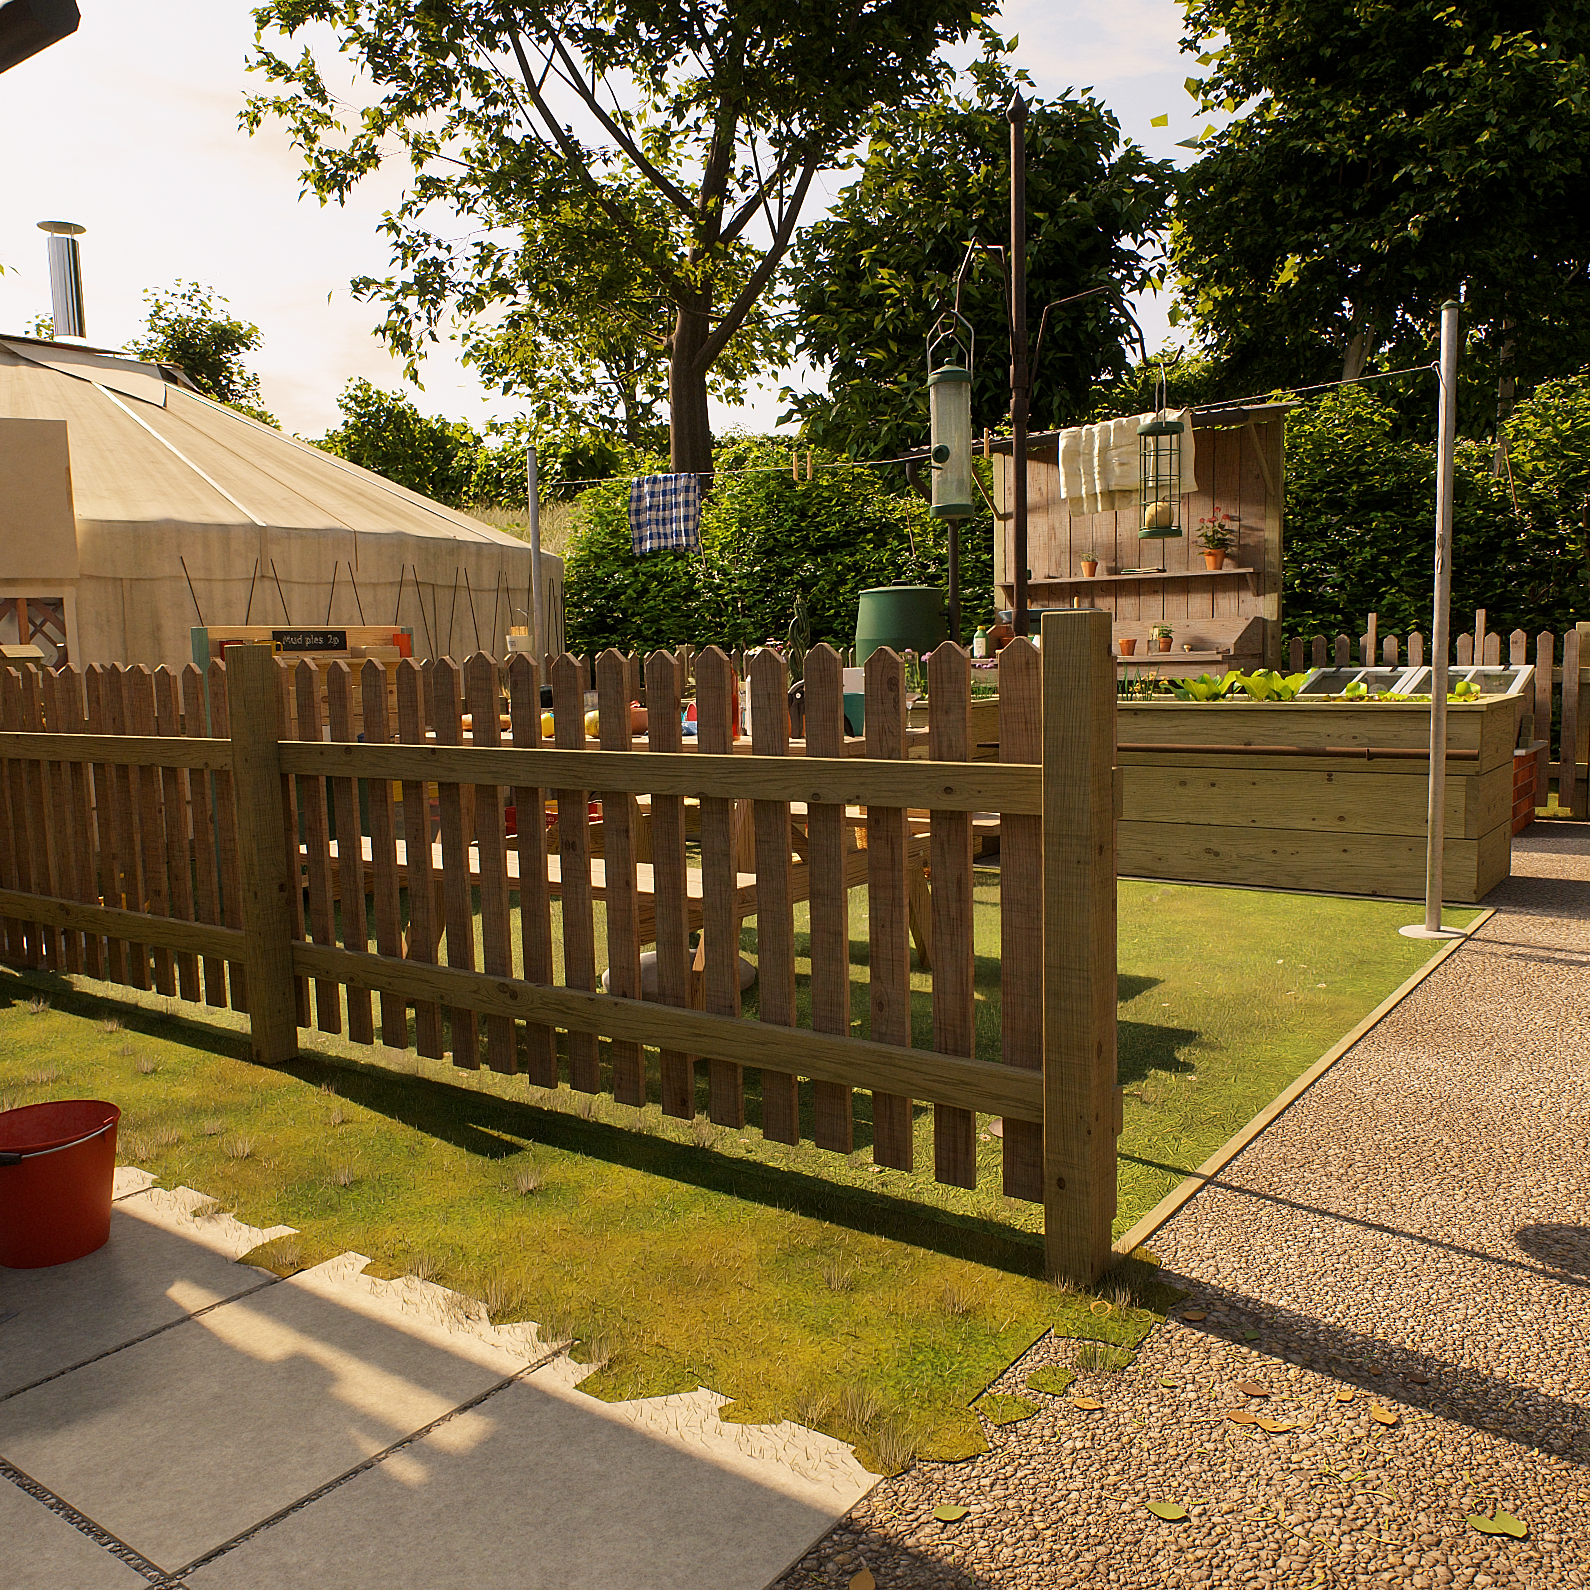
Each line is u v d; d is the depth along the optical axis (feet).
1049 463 27.031
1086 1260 6.539
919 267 43.497
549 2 64.235
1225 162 41.630
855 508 37.275
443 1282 6.754
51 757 12.592
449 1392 5.742
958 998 7.241
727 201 72.038
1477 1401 5.497
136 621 20.842
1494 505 28.676
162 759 11.459
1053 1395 5.619
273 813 10.432
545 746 11.841
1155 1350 5.955
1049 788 6.395
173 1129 8.754
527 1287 6.678
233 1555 4.726
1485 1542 4.643
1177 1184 7.736
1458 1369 5.740
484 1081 9.910
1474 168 37.073
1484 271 44.955
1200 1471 5.080
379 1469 5.208
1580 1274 6.561
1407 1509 4.829
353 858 10.237
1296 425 29.789
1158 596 26.005
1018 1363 5.876
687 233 66.313
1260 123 43.141
